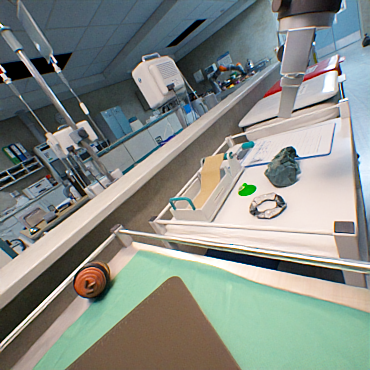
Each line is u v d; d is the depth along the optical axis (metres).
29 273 0.399
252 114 1.081
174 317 0.257
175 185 0.769
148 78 1.056
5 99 3.317
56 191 3.779
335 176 0.436
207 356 0.202
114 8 2.596
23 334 0.405
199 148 0.907
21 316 0.405
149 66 1.047
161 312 0.273
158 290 0.309
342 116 0.645
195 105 6.659
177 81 1.147
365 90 2.881
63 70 3.483
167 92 1.084
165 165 0.704
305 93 0.931
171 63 1.132
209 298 0.264
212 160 0.650
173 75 1.129
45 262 0.420
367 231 0.821
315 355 0.170
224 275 0.283
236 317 0.228
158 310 0.278
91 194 1.024
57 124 4.378
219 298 0.257
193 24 4.865
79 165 4.310
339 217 0.345
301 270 0.541
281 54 0.283
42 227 1.920
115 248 0.566
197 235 0.492
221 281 0.277
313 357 0.170
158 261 0.380
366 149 1.763
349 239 0.257
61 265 0.465
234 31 5.848
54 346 0.322
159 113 6.658
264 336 0.199
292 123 0.917
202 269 0.311
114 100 5.474
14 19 1.923
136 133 2.759
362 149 1.789
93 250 0.522
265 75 1.613
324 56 7.344
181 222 0.485
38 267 0.410
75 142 0.922
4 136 3.706
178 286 0.297
